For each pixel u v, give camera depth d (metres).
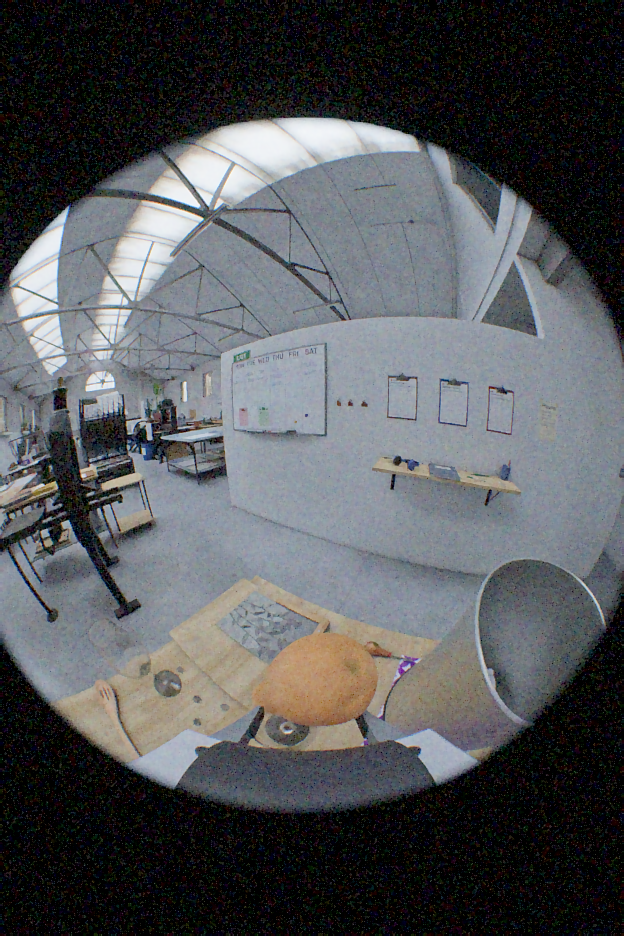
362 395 1.491
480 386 0.975
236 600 0.441
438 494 1.339
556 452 0.654
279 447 2.061
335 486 1.826
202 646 0.290
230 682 0.219
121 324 6.653
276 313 6.685
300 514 2.134
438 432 1.245
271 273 4.695
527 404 0.768
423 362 1.167
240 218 2.447
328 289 5.059
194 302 6.144
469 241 1.103
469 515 1.213
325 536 2.029
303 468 1.966
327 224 2.598
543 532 0.774
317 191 1.526
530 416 0.772
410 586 1.304
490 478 1.003
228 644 0.310
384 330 1.242
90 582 0.958
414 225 1.828
